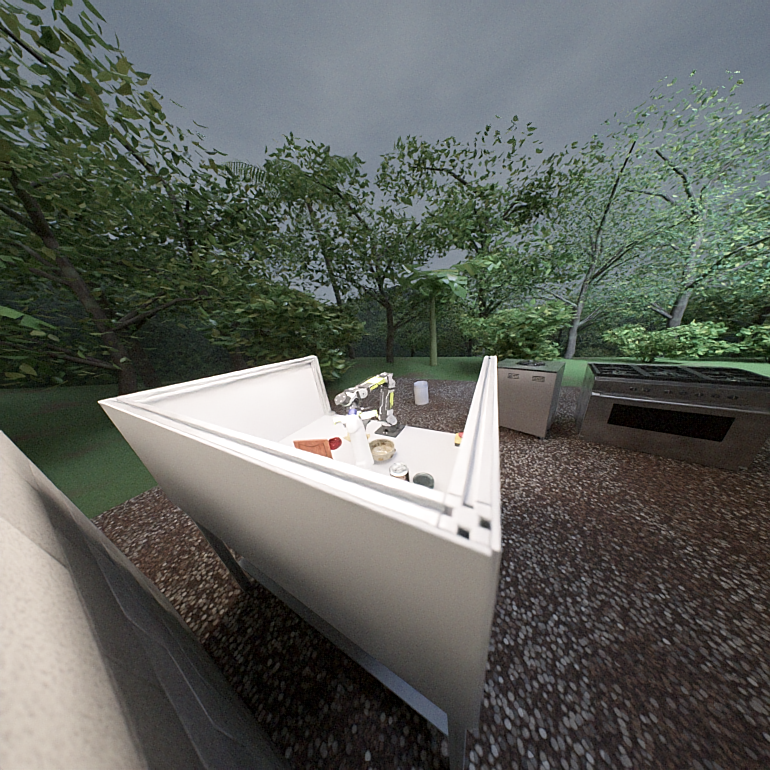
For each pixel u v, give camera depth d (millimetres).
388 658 353
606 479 1593
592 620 875
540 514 1355
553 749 622
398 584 227
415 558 191
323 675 787
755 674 721
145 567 1214
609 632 839
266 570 519
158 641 444
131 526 1495
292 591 481
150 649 378
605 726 651
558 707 688
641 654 780
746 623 836
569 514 1340
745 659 753
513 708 692
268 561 469
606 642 815
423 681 319
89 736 154
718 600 906
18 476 476
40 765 117
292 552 358
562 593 966
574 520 1299
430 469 887
